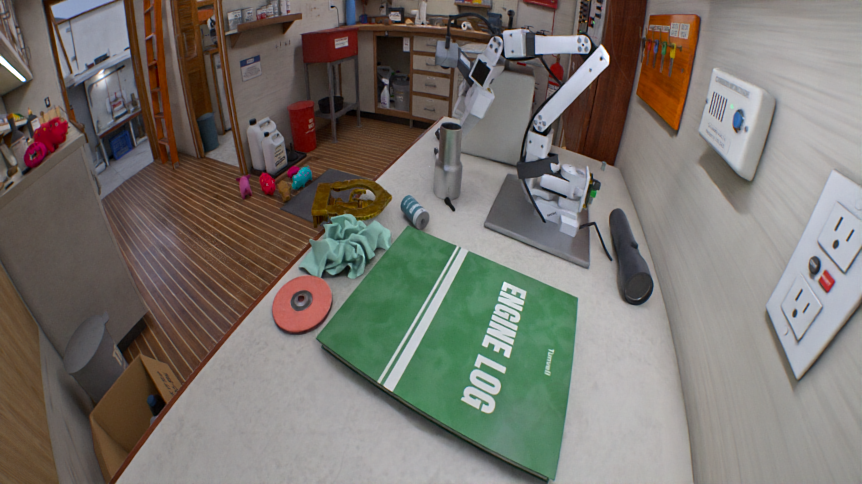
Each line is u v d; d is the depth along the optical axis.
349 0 2.844
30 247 0.512
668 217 0.371
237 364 0.271
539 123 0.405
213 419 0.225
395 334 0.290
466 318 0.305
